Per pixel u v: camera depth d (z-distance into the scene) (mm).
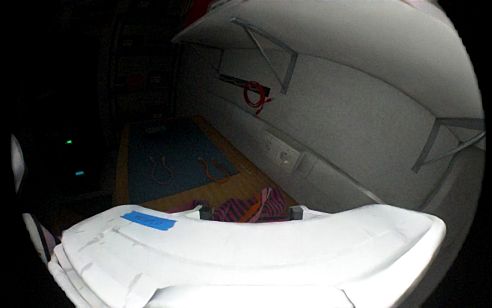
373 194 259
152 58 1214
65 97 282
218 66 724
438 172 94
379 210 54
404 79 120
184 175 451
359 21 80
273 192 408
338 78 306
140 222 51
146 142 535
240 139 683
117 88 921
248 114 559
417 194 149
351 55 193
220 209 298
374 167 266
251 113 576
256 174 569
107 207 732
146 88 1112
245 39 374
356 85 272
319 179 370
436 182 97
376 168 261
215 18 216
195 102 1066
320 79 348
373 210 57
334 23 117
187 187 410
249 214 312
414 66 68
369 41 107
